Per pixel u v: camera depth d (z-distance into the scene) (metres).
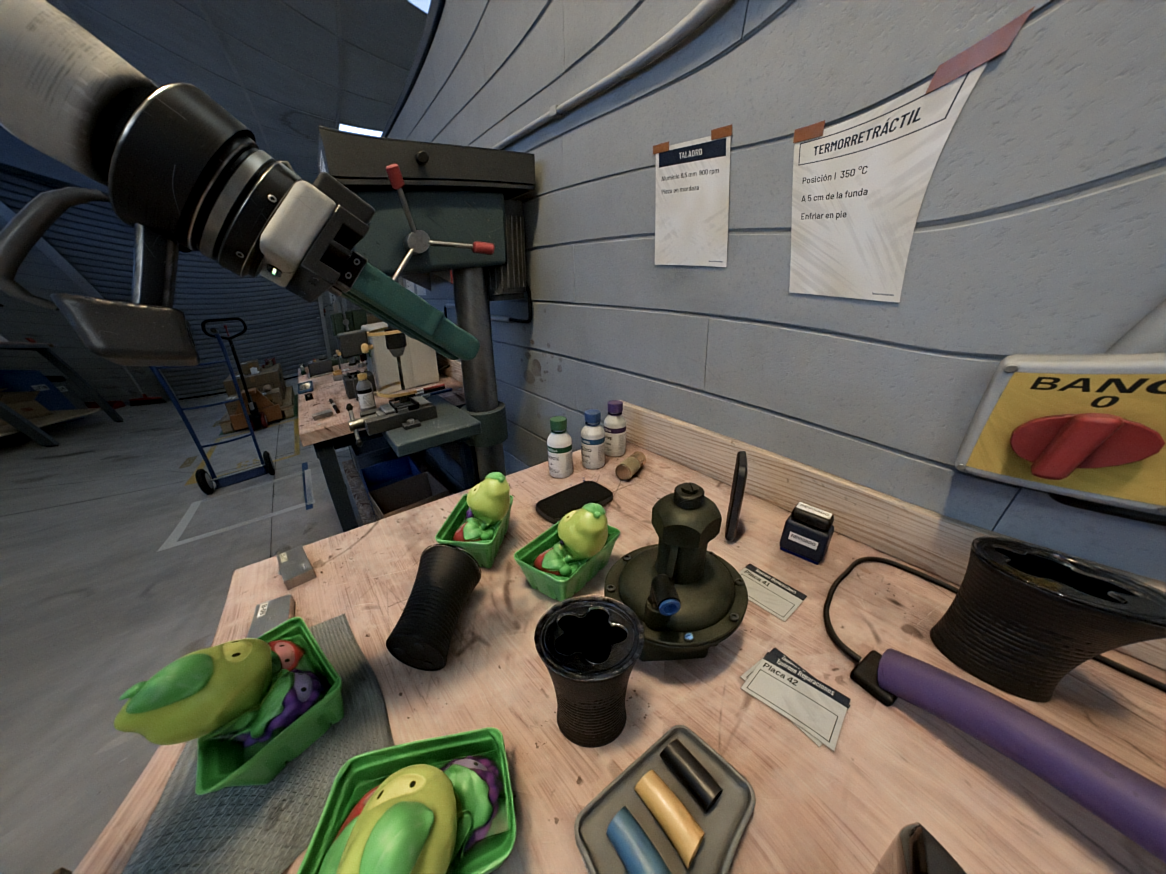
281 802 0.234
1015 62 0.305
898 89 0.343
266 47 2.379
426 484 1.801
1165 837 0.202
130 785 0.946
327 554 0.485
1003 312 0.326
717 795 0.223
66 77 0.125
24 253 0.132
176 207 0.135
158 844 0.232
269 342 5.407
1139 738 0.282
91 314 0.131
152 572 1.615
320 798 0.232
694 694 0.308
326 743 0.260
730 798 0.225
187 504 2.174
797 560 0.464
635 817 0.218
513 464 1.364
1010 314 0.323
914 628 0.343
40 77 0.124
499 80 0.851
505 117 0.877
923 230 0.352
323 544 0.505
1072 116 0.293
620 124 0.617
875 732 0.261
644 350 0.747
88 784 0.970
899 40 0.340
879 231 0.379
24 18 0.123
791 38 0.395
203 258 4.606
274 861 0.215
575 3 0.612
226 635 0.350
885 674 0.275
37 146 0.134
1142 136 0.282
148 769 0.264
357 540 0.519
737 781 0.231
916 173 0.343
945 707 0.245
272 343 5.451
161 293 0.143
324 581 0.435
